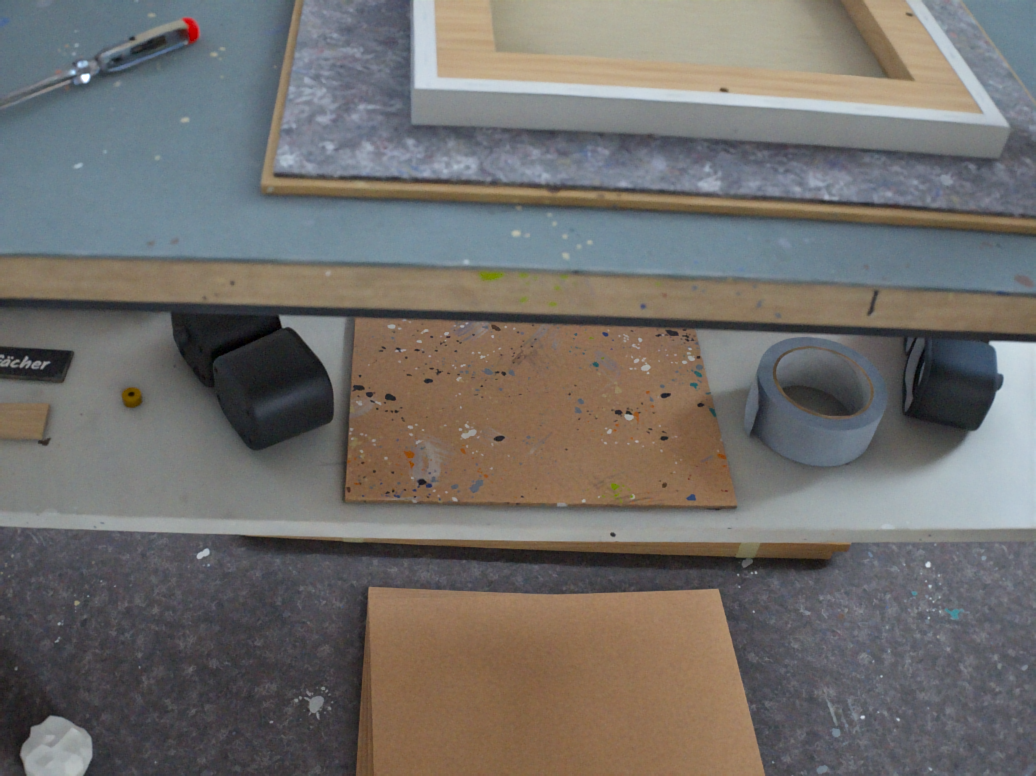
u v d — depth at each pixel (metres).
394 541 1.378
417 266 0.495
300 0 0.641
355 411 0.945
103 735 1.168
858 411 0.940
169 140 0.543
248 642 1.267
